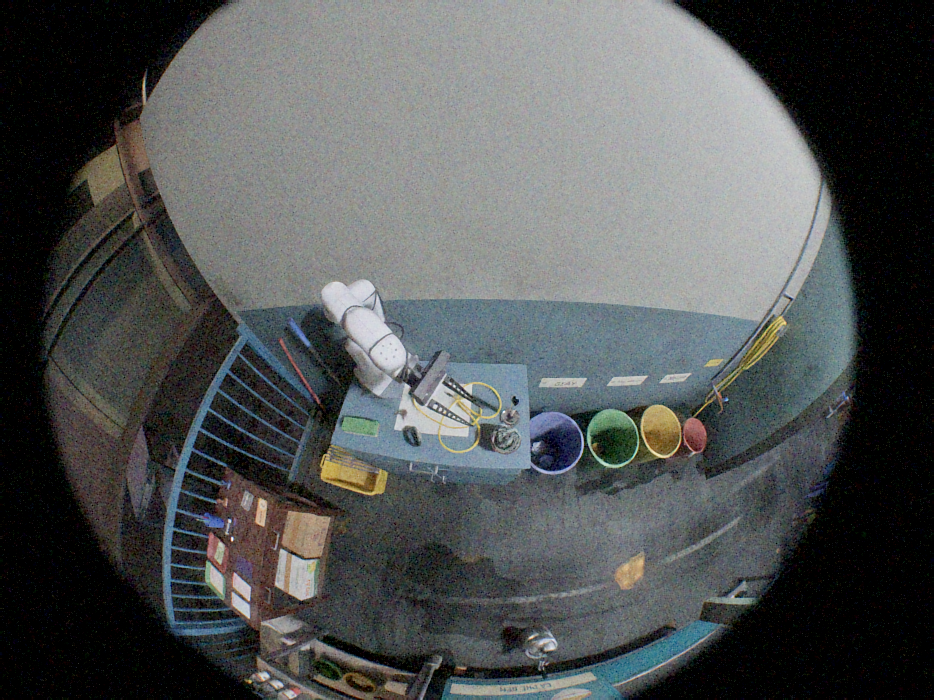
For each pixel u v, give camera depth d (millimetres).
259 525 586
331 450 1399
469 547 1070
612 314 709
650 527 845
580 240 537
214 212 506
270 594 379
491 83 275
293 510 804
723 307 532
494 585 860
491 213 528
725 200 262
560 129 330
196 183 388
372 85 284
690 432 1107
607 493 1135
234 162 378
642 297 626
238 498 657
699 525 642
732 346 667
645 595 461
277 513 700
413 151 421
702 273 476
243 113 258
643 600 435
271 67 170
